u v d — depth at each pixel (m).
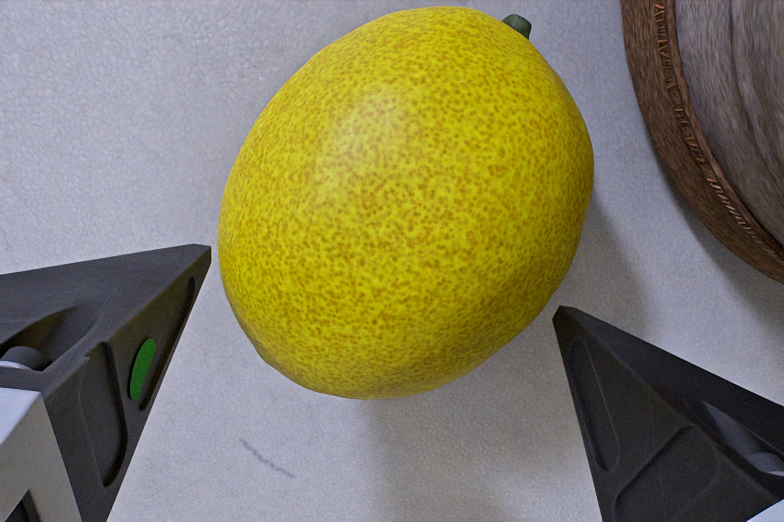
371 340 0.088
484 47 0.085
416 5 0.134
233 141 0.147
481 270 0.084
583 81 0.139
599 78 0.139
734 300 0.159
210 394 0.175
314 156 0.084
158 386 0.093
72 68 0.142
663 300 0.160
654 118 0.128
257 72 0.141
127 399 0.077
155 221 0.155
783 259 0.121
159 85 0.143
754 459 0.070
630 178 0.148
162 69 0.141
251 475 0.186
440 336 0.090
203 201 0.153
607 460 0.096
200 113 0.145
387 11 0.135
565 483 0.184
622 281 0.158
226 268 0.100
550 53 0.137
